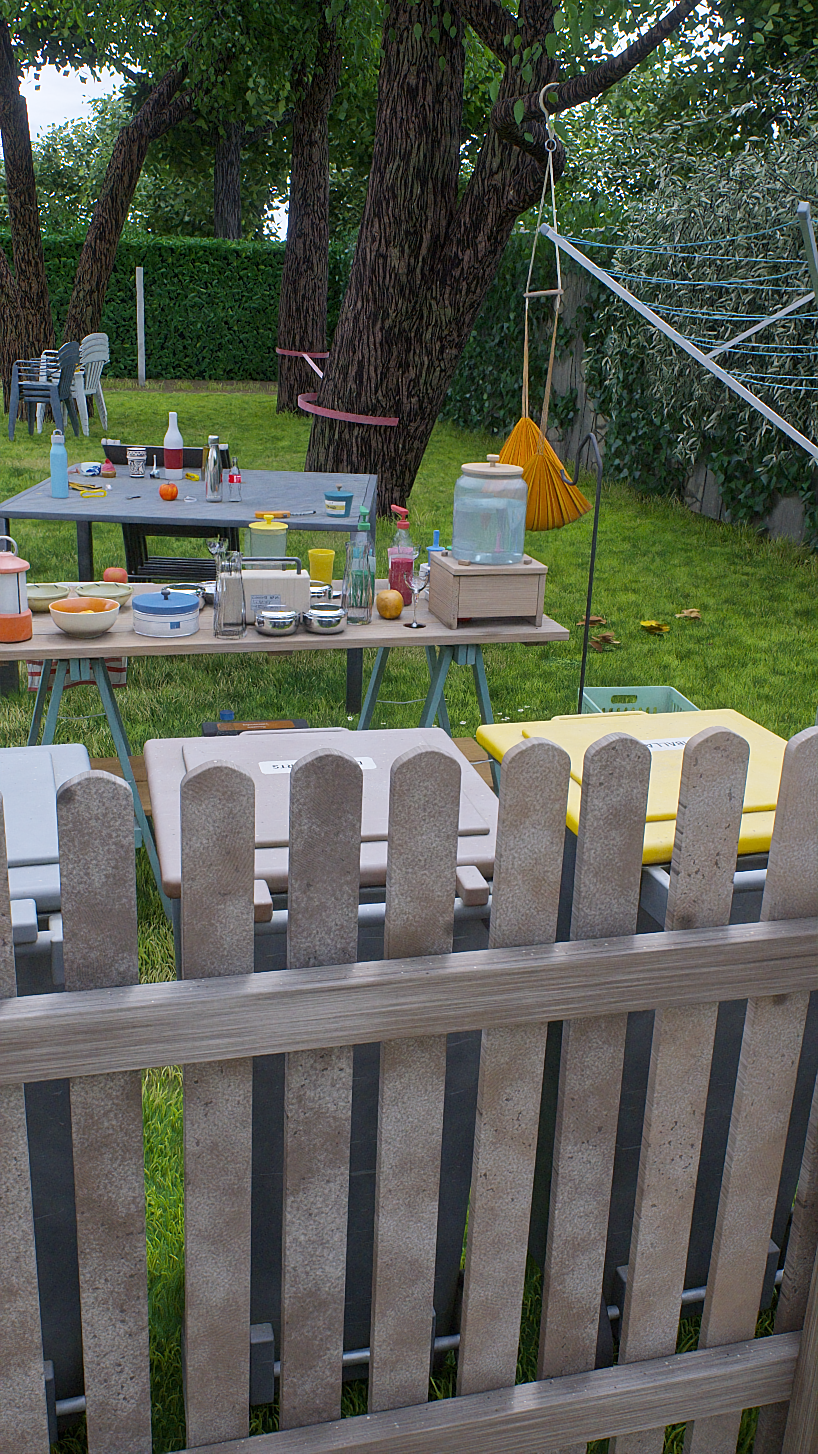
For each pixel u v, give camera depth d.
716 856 1.451
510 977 1.380
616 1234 1.999
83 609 3.198
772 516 9.059
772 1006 1.543
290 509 5.060
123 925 1.288
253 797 1.281
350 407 8.569
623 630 6.511
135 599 3.176
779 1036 1.561
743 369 8.881
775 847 1.477
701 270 8.615
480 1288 1.565
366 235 8.205
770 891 1.492
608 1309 2.023
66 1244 1.750
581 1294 1.612
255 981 1.324
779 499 8.966
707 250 9.049
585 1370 1.657
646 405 10.542
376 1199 1.495
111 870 1.266
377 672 3.843
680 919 1.466
